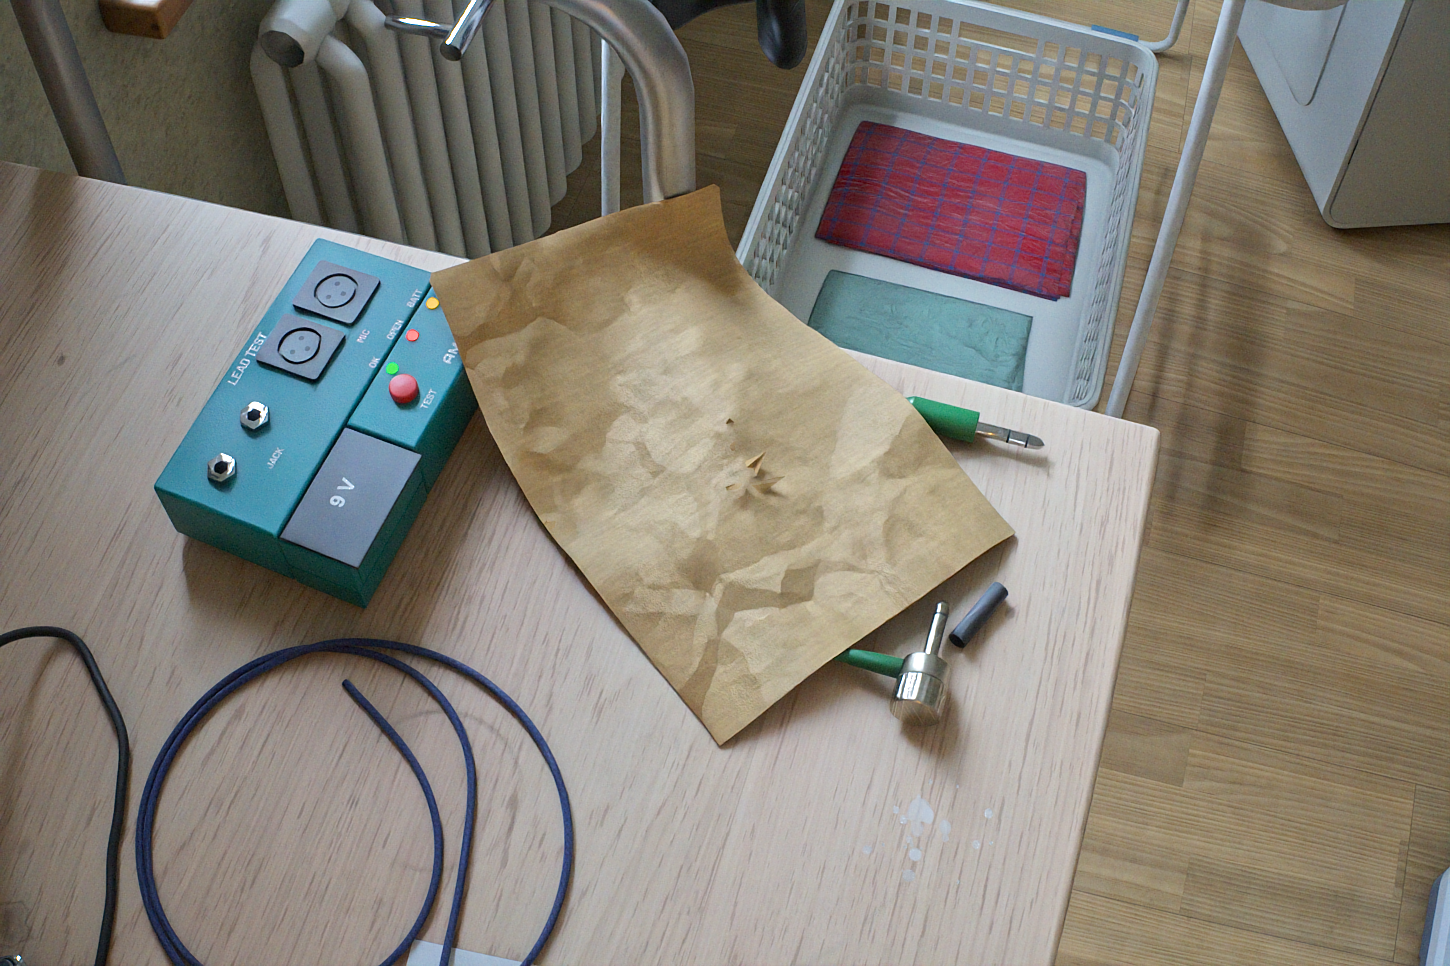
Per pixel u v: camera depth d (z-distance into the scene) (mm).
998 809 598
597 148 1966
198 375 701
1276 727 1562
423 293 675
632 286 718
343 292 673
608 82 1151
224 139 1175
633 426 681
